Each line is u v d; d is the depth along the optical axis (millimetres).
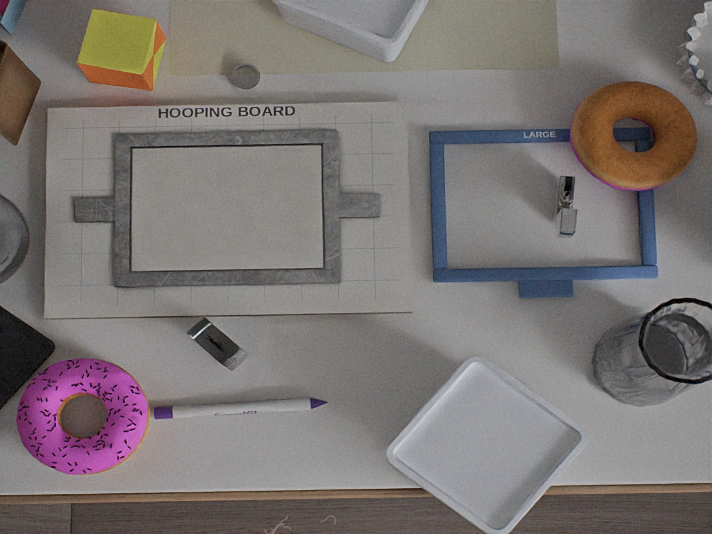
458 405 1169
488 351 1243
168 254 1244
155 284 1239
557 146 1274
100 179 1260
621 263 1255
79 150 1264
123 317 1243
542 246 1259
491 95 1283
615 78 1285
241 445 1230
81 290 1242
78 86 1287
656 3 1297
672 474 1223
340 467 1226
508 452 1162
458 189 1268
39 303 1253
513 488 1157
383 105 1270
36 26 1297
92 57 1234
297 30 1294
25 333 1242
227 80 1287
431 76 1287
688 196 1266
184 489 1224
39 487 1224
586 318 1247
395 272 1243
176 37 1294
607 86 1249
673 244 1258
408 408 1234
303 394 1237
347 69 1288
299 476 1225
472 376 1174
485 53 1289
